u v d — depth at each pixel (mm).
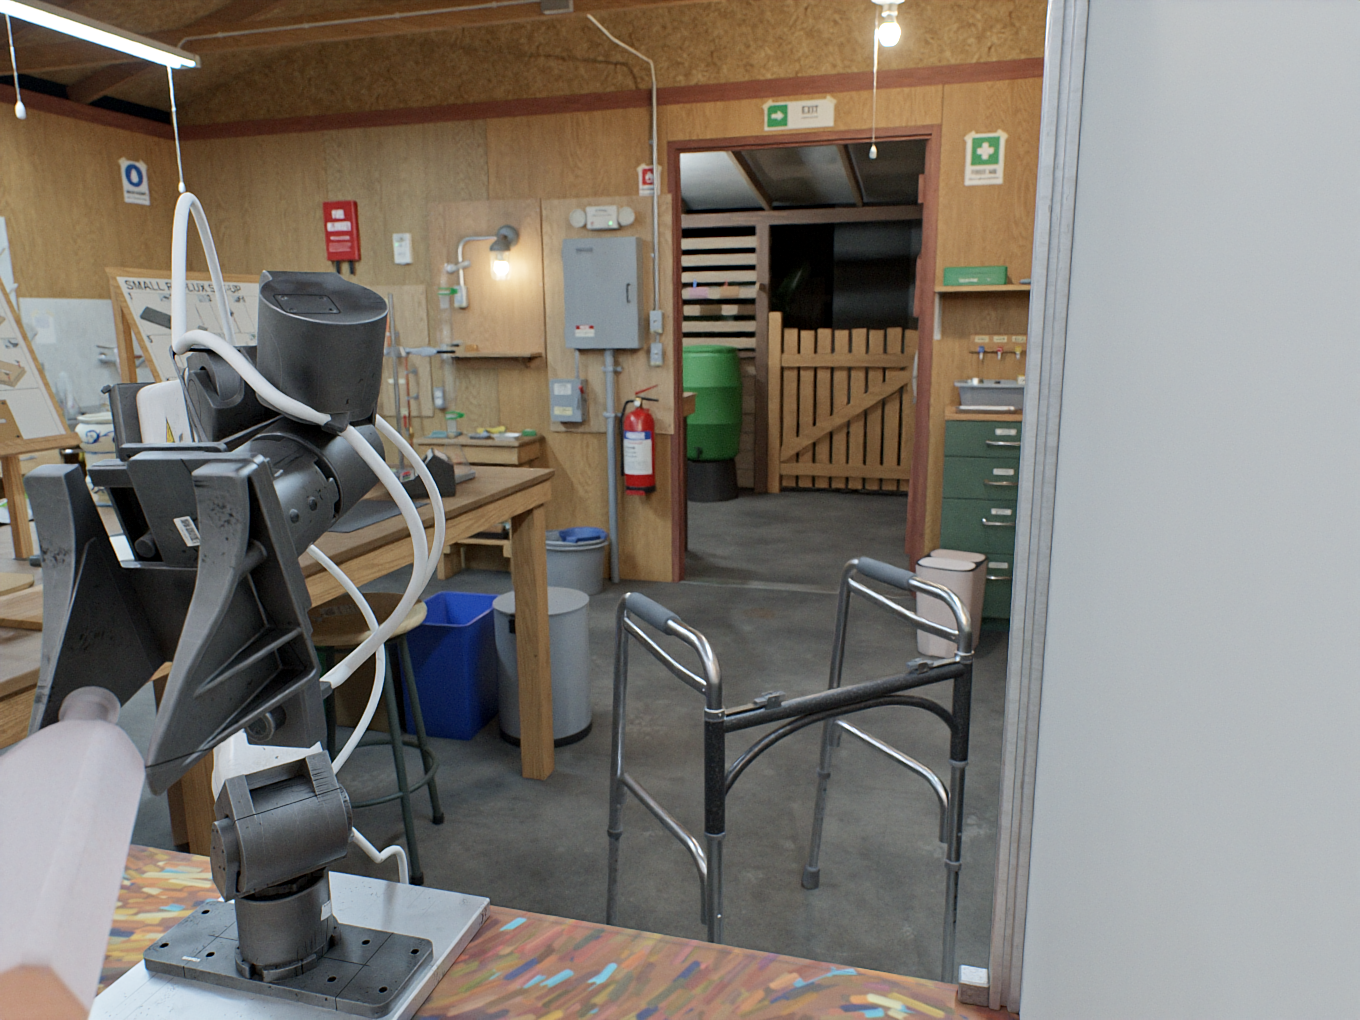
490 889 2147
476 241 4568
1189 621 260
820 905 2077
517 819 2448
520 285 4550
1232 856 215
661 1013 642
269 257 4915
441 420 4821
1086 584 438
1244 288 225
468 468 2588
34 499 377
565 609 2800
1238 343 228
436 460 2144
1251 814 204
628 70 4312
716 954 701
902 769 2697
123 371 1818
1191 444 266
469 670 2869
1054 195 540
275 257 4905
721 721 1398
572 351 4542
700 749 2835
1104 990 354
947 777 2648
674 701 3193
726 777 1436
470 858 2272
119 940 724
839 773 2677
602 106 4287
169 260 4927
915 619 1731
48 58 3771
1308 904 172
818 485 6921
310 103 4779
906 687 1564
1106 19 453
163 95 4805
